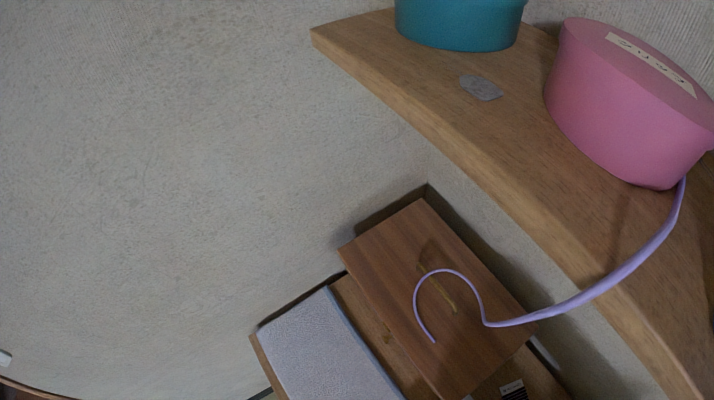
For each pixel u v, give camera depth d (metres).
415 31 0.145
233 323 0.453
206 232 0.279
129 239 0.198
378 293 0.393
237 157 0.247
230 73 0.184
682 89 0.069
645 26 0.115
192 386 0.518
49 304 0.119
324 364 0.459
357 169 0.389
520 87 0.127
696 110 0.061
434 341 0.352
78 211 0.132
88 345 0.195
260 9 0.160
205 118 0.195
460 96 0.119
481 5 0.118
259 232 0.345
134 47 0.107
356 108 0.307
